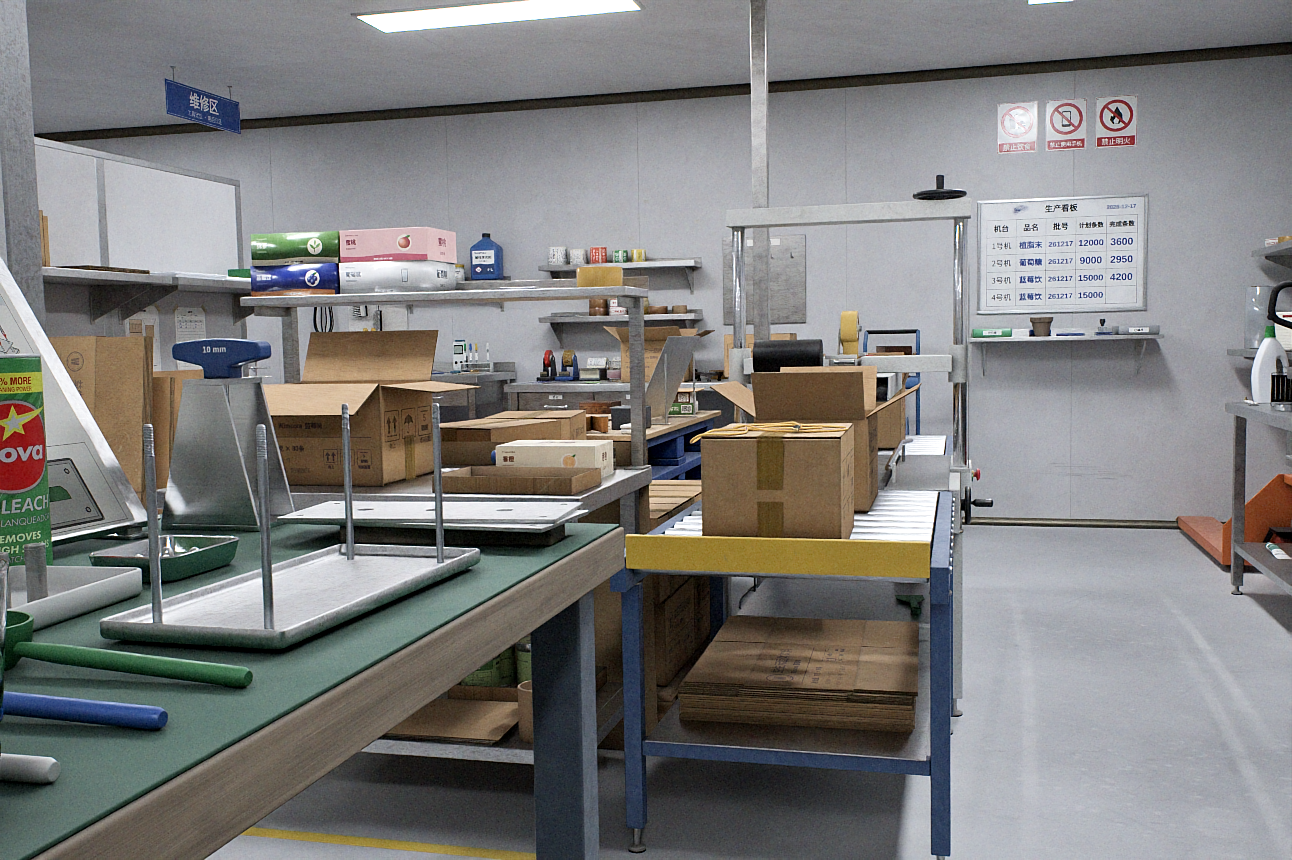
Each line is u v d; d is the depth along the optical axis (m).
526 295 2.690
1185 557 5.401
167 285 4.749
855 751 2.281
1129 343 6.181
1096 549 5.636
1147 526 6.216
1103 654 3.804
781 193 6.564
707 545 2.219
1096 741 3.000
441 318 7.128
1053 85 6.172
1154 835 2.438
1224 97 5.979
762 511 2.213
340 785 2.794
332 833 2.521
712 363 6.738
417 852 2.418
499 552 1.035
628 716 2.373
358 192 7.196
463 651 0.802
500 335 7.043
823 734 2.381
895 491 3.097
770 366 3.397
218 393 1.175
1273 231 5.973
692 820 2.551
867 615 3.343
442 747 2.468
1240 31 5.616
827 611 3.400
